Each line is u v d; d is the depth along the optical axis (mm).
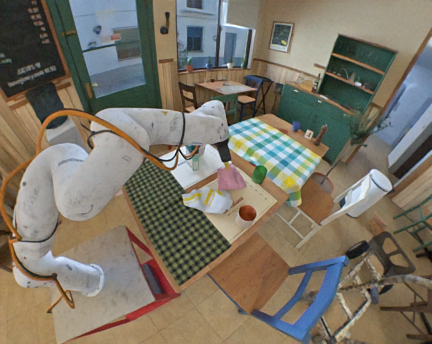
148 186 738
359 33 1121
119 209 1415
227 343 714
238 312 873
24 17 503
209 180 790
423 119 1488
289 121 2363
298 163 927
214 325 805
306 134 1159
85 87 1249
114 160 191
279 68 2377
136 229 1291
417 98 2410
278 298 933
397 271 706
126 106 1739
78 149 231
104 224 1279
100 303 359
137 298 397
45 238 192
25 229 158
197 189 746
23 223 154
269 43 2210
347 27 1187
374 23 925
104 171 186
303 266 609
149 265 916
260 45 2372
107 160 184
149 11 1114
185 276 472
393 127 3390
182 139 336
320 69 1827
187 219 632
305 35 1688
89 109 1419
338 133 1765
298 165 913
